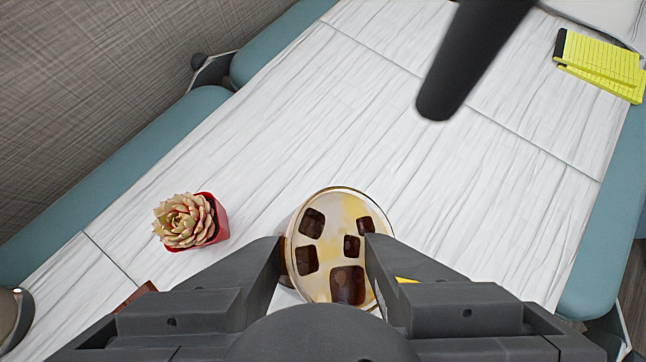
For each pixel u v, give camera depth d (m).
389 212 0.298
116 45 0.305
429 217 0.298
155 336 0.071
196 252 0.273
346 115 0.342
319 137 0.331
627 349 0.260
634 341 0.975
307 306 0.057
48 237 0.275
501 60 0.390
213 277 0.103
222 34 0.420
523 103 0.362
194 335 0.071
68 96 0.296
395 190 0.309
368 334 0.050
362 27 0.403
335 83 0.361
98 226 0.278
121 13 0.290
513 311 0.071
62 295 0.253
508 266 0.282
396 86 0.364
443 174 0.317
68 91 0.293
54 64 0.269
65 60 0.274
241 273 0.106
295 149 0.322
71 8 0.254
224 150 0.317
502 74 0.380
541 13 0.432
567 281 0.281
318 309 0.055
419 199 0.305
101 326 0.074
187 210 0.229
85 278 0.260
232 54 0.405
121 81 0.334
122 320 0.070
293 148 0.322
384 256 0.119
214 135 0.324
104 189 0.297
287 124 0.336
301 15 0.412
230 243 0.277
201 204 0.237
